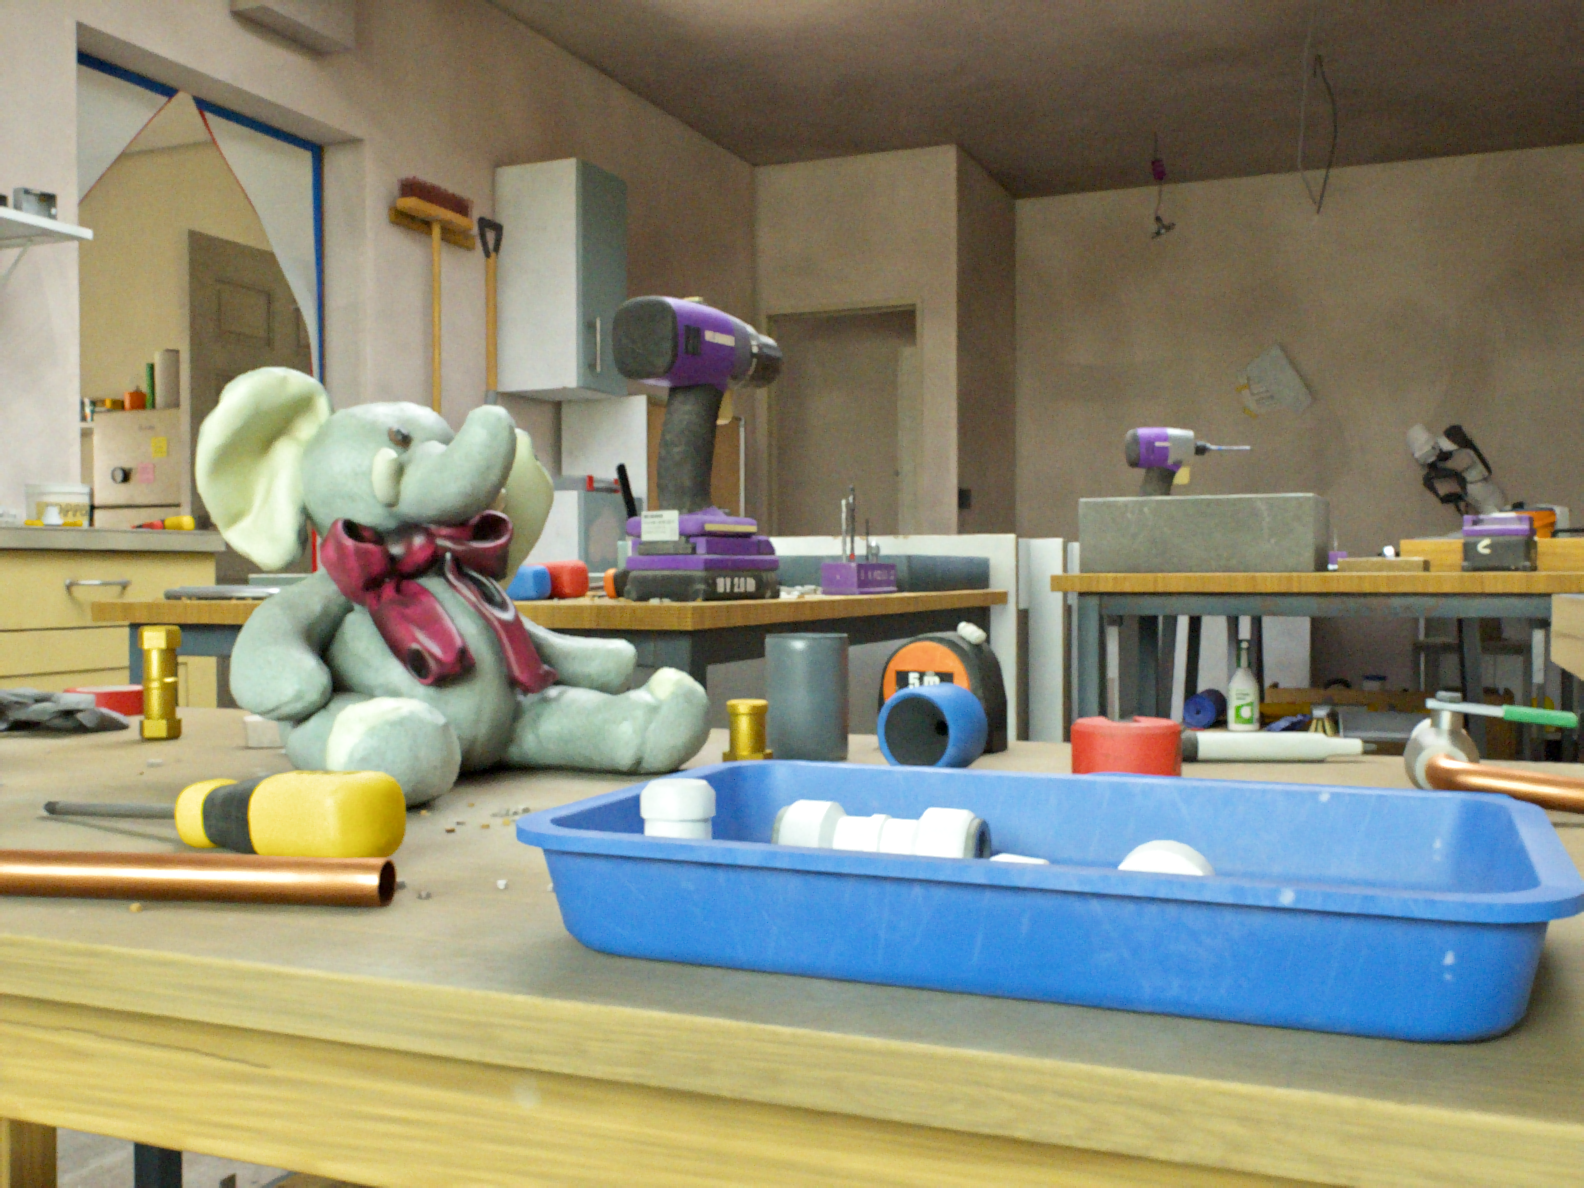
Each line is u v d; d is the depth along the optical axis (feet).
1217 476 22.972
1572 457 21.124
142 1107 1.524
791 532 25.674
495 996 1.198
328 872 1.499
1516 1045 1.058
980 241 22.152
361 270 13.945
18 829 1.974
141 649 4.253
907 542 6.470
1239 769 2.538
